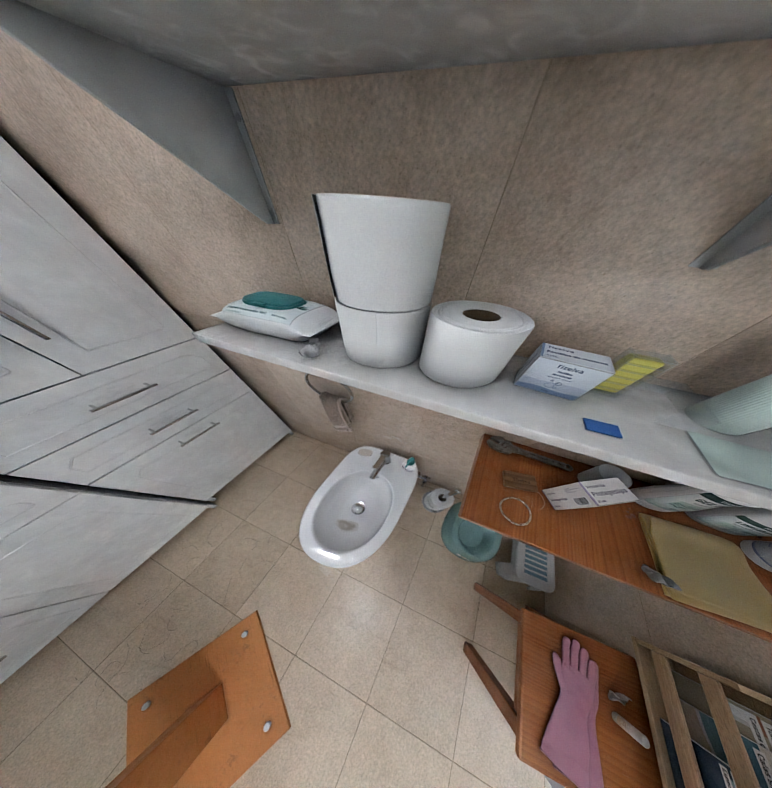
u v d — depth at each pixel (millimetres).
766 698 350
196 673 692
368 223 148
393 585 890
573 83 147
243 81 196
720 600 325
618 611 630
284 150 234
